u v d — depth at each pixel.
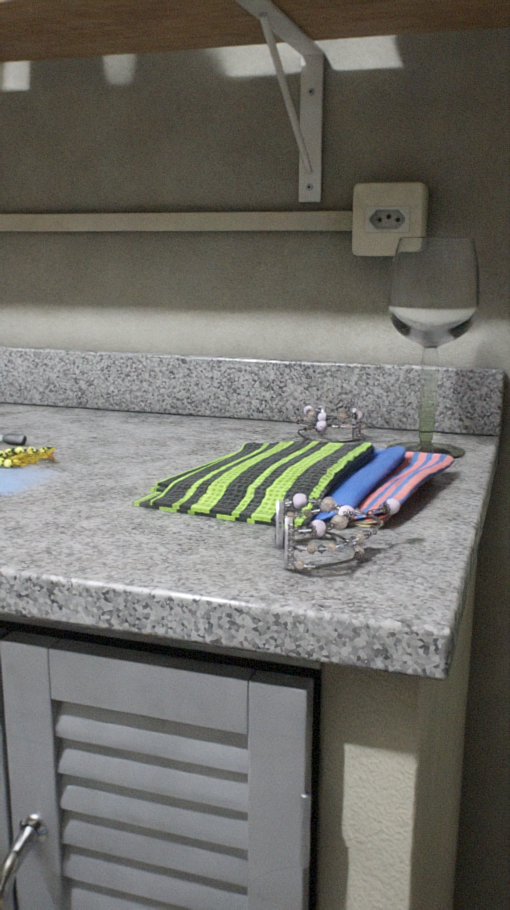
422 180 0.883
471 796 1.019
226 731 0.513
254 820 0.508
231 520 0.609
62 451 0.818
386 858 0.507
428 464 0.716
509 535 0.936
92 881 0.562
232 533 0.580
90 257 1.018
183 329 1.001
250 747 0.498
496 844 1.022
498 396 0.888
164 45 0.867
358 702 0.490
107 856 0.561
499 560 0.946
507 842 1.017
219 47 0.873
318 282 0.940
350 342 0.944
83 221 0.999
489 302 0.889
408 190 0.856
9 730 0.552
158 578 0.499
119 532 0.581
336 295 0.937
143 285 1.005
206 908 0.538
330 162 0.908
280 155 0.922
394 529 0.591
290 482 0.632
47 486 0.694
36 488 0.688
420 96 0.866
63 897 0.572
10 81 1.000
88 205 1.004
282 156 0.922
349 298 0.933
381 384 0.923
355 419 0.852
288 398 0.959
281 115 0.913
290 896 0.512
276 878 0.513
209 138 0.942
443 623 0.440
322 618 0.453
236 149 0.936
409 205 0.859
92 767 0.542
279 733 0.490
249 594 0.476
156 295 1.002
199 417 0.993
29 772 0.554
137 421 0.967
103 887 0.569
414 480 0.647
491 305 0.889
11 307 1.066
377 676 0.483
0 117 1.014
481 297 0.891
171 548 0.550
